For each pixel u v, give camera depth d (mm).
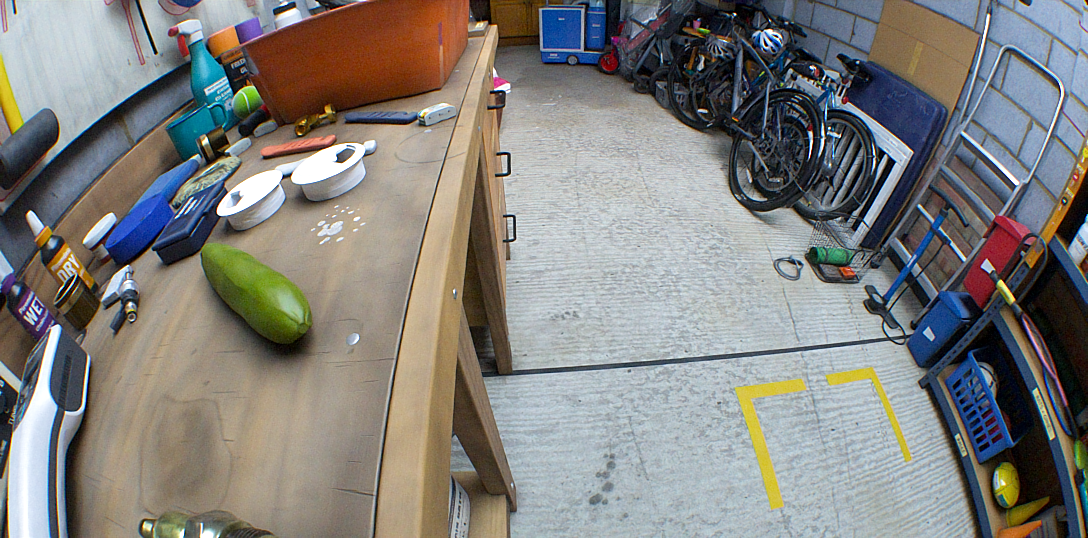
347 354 182
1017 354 567
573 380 1203
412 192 274
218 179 339
